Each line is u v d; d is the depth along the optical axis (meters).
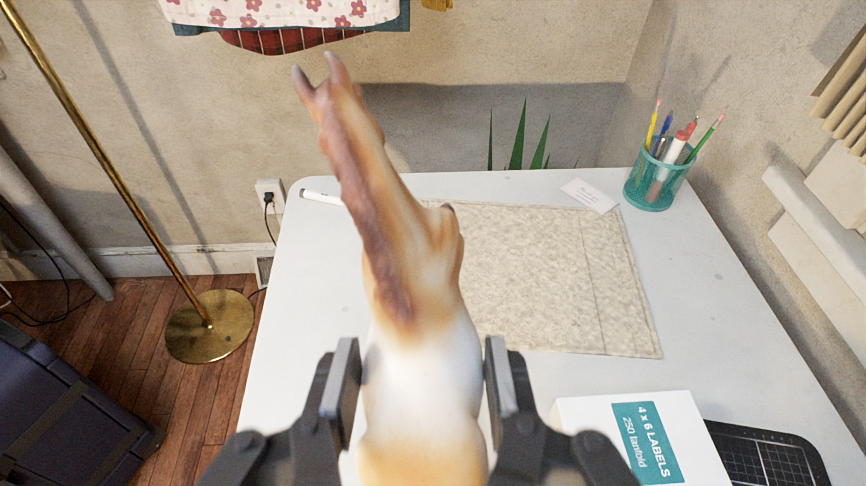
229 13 0.651
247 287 1.568
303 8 0.657
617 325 0.605
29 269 1.545
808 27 0.607
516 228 0.724
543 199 0.774
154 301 1.529
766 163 0.690
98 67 1.044
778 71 0.660
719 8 0.778
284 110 1.151
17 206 1.190
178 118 1.154
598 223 0.731
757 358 0.576
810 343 0.622
